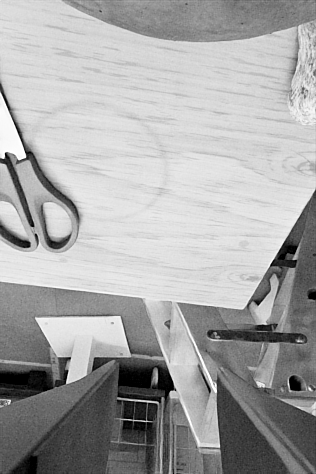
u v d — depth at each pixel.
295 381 0.816
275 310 1.359
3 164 0.196
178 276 0.271
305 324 0.880
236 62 0.161
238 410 0.092
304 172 0.200
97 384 0.095
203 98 0.173
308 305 0.914
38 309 2.016
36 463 0.055
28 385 2.512
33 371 2.585
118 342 2.224
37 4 0.149
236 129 0.184
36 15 0.152
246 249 0.247
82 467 0.081
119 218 0.231
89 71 0.166
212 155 0.195
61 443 0.066
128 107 0.178
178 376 1.197
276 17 0.073
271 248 0.245
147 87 0.170
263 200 0.216
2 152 0.195
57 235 0.245
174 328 1.054
